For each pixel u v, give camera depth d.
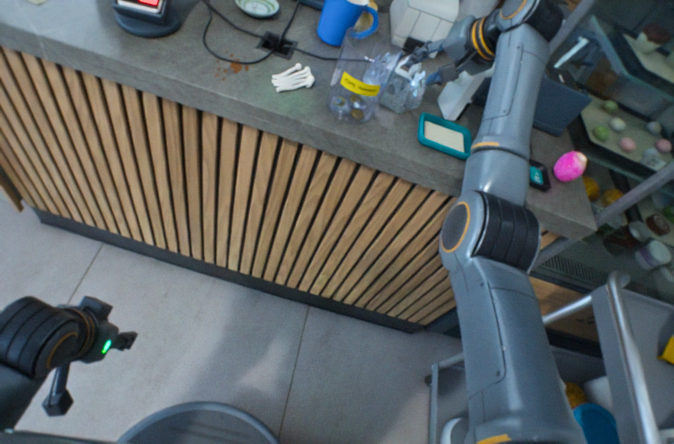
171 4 0.742
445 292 1.168
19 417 0.344
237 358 1.263
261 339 1.322
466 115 0.828
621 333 0.594
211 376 1.207
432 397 1.238
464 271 0.376
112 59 0.616
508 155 0.408
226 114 0.679
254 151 0.803
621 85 2.825
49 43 0.607
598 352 1.315
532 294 0.339
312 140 0.696
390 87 0.769
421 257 1.022
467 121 0.816
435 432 1.149
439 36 0.863
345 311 1.438
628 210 1.217
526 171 0.411
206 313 1.313
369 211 0.899
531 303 0.325
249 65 0.704
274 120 0.671
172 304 1.294
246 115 0.673
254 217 1.006
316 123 0.670
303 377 1.293
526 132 0.428
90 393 1.075
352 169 0.794
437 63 0.918
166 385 1.152
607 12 2.817
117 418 1.063
